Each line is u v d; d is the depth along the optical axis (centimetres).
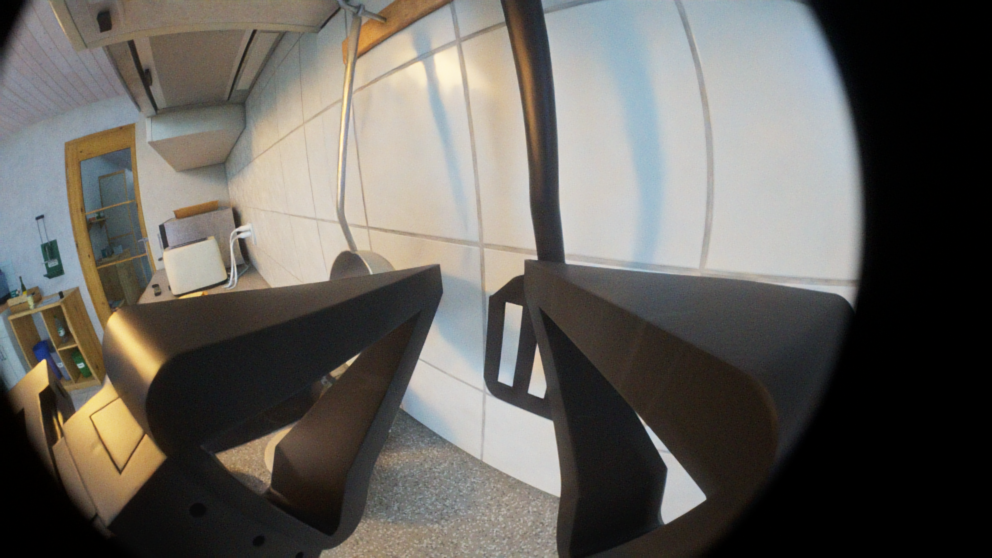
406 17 19.3
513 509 17.3
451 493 21.1
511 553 11.5
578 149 13.6
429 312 7.2
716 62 6.4
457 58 18.0
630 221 12.1
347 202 33.5
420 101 21.5
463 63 17.7
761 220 6.1
